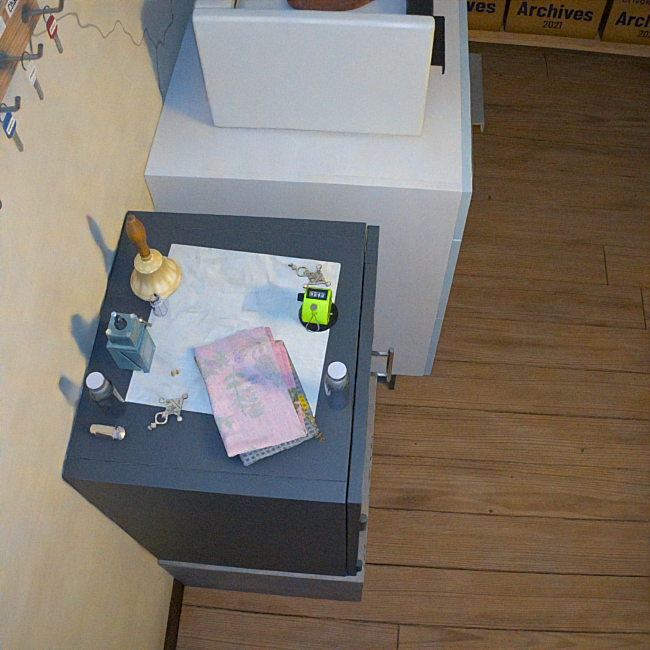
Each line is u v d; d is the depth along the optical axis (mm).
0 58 733
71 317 1035
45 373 958
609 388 2045
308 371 1091
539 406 2024
